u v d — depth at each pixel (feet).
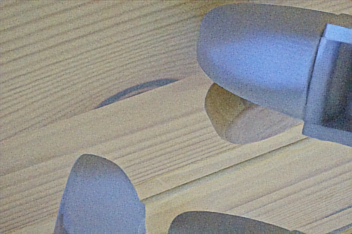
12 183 0.805
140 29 0.649
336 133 0.554
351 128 0.558
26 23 0.577
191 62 0.737
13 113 0.683
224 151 0.978
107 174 0.489
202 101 0.822
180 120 0.841
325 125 0.556
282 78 0.552
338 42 0.535
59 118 0.725
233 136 0.672
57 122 0.730
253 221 0.648
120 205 0.439
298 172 1.186
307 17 0.559
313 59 0.539
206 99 0.666
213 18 0.585
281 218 1.384
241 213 1.252
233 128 0.656
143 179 0.947
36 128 0.724
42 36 0.600
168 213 1.100
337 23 0.536
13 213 0.873
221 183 1.082
